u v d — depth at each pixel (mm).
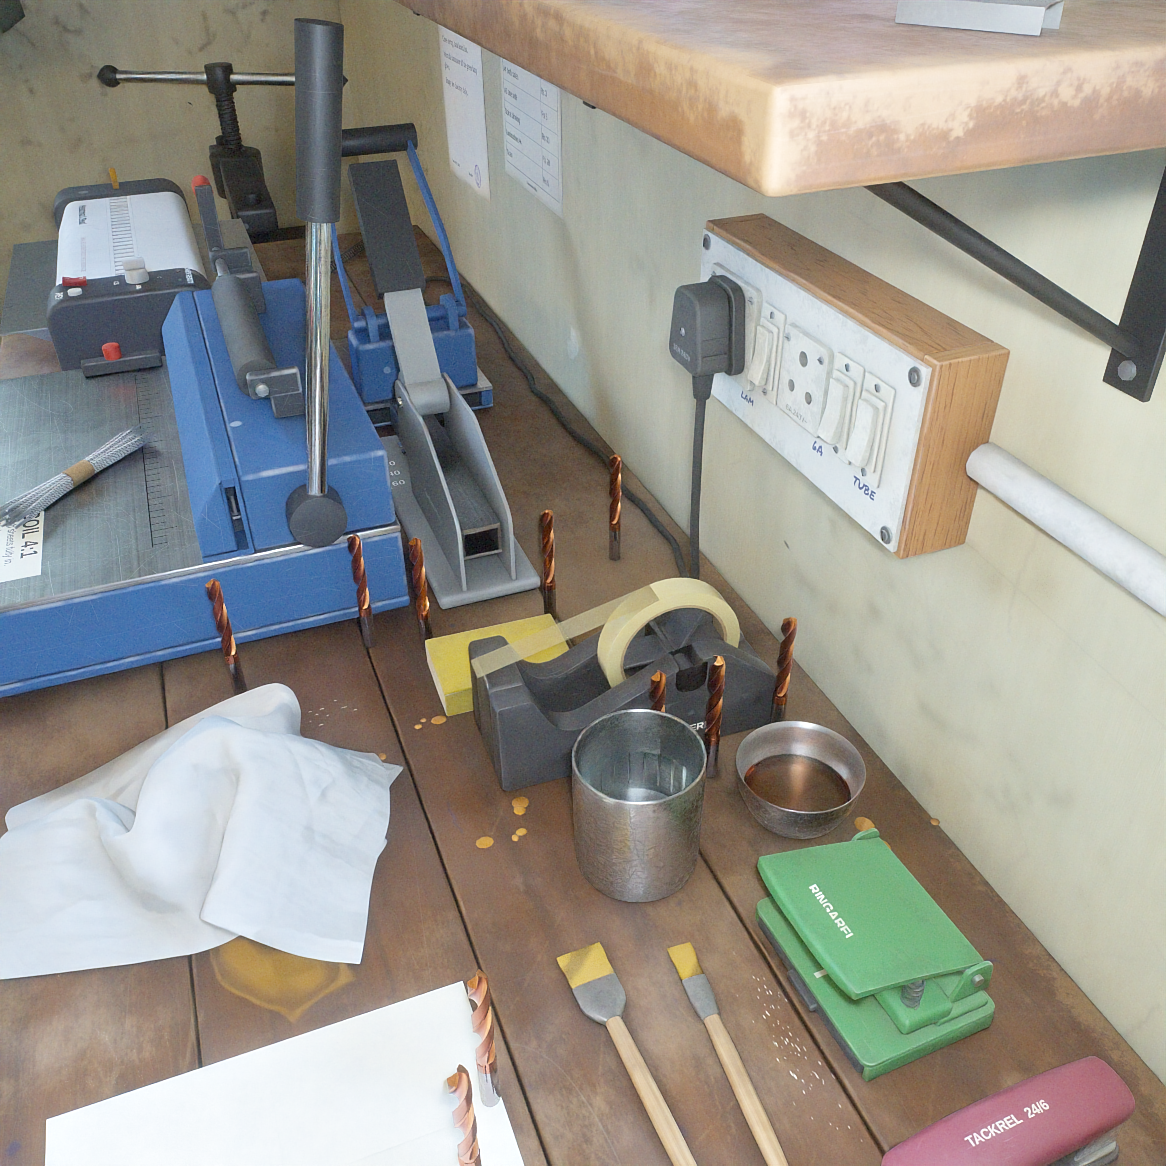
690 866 625
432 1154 503
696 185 791
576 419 1129
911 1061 538
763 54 225
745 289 655
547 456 1063
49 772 713
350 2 1824
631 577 890
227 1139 510
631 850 592
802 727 692
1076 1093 474
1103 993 562
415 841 660
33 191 1909
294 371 788
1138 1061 538
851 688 739
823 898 543
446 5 390
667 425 940
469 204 1393
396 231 929
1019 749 583
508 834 664
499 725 657
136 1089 532
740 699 715
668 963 587
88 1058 546
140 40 1843
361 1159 502
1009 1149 453
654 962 588
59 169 1905
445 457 934
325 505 736
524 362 1251
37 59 1806
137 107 1896
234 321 855
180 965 590
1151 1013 532
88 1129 515
